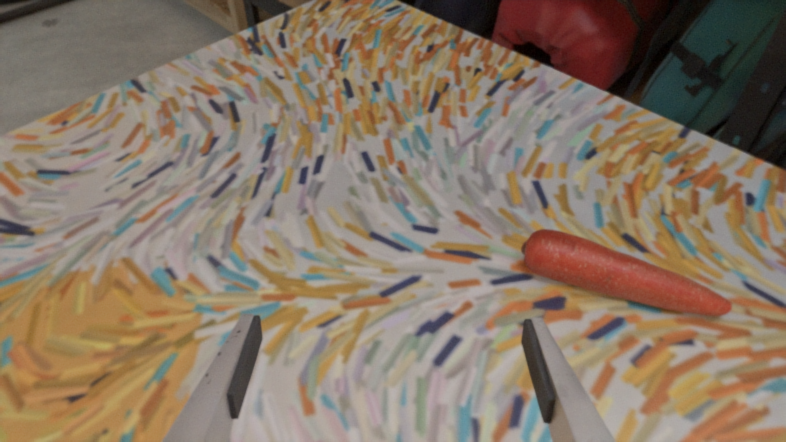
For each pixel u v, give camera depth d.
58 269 0.482
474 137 0.599
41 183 0.556
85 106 0.644
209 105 0.643
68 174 0.565
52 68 2.076
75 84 2.003
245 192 0.545
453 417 0.390
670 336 0.432
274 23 0.773
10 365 0.420
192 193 0.545
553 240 0.444
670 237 0.500
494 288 0.464
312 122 0.620
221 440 0.142
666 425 0.384
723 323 0.439
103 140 0.602
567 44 0.906
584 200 0.533
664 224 0.511
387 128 0.611
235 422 0.389
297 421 0.389
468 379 0.409
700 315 0.444
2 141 0.602
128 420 0.390
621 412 0.391
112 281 0.473
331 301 0.457
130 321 0.446
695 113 0.859
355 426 0.386
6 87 1.994
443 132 0.606
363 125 0.615
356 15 0.786
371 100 0.647
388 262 0.484
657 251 0.489
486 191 0.543
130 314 0.450
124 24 2.299
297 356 0.423
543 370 0.154
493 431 0.383
